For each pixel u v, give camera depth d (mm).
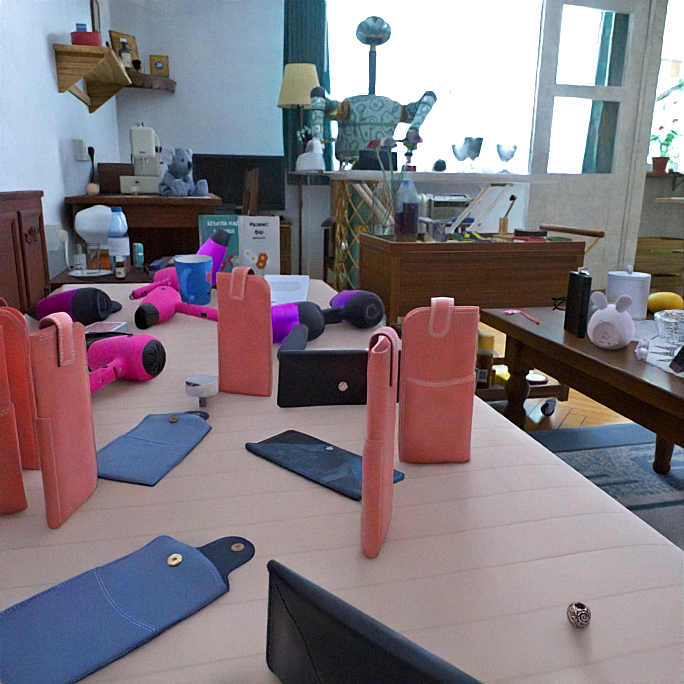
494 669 377
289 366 793
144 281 1882
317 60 4080
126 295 1584
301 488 598
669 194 5250
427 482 613
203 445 691
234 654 386
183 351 1072
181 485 600
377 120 2776
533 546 506
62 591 428
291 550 496
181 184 2354
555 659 386
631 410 1150
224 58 4163
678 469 1783
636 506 1571
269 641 366
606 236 4779
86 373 564
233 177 4112
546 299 2052
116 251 1983
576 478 632
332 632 312
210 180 4081
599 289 4888
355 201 3053
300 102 3806
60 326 506
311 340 1134
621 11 4366
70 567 470
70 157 2422
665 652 392
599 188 4664
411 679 282
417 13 4240
